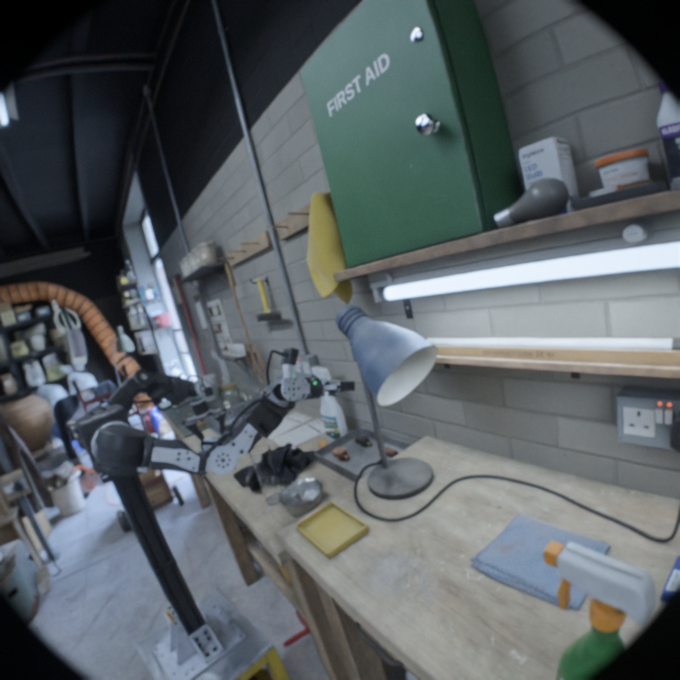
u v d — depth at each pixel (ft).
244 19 3.662
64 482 9.234
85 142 9.314
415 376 2.578
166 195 8.123
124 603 5.900
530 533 1.875
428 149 1.904
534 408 2.396
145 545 2.881
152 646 3.246
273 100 3.708
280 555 2.613
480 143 1.802
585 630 1.272
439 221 1.997
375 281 2.607
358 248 2.610
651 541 1.564
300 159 3.651
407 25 1.732
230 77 4.113
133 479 2.884
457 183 1.834
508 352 2.156
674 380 1.663
